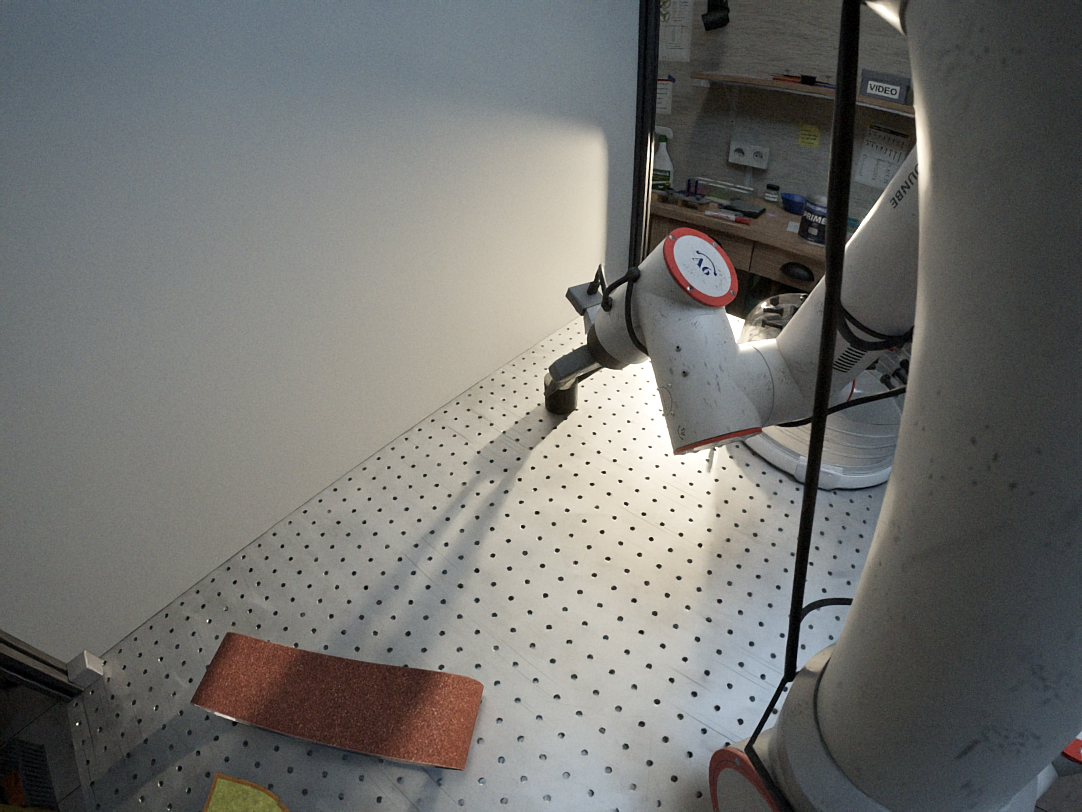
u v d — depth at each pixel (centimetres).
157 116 23.0
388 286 49.9
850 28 9.0
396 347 54.7
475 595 42.4
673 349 34.4
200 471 37.7
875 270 22.8
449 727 27.0
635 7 60.1
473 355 67.4
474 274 60.6
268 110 30.0
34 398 22.1
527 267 69.0
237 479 41.9
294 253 38.6
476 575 44.3
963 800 7.1
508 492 53.3
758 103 124.8
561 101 58.3
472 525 49.5
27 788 45.1
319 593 41.4
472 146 50.3
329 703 27.1
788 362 33.5
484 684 35.0
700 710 32.3
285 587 41.5
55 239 20.3
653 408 65.2
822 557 43.7
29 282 19.6
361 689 28.3
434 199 49.7
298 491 49.7
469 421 63.6
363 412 54.2
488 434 61.4
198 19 21.6
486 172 54.1
